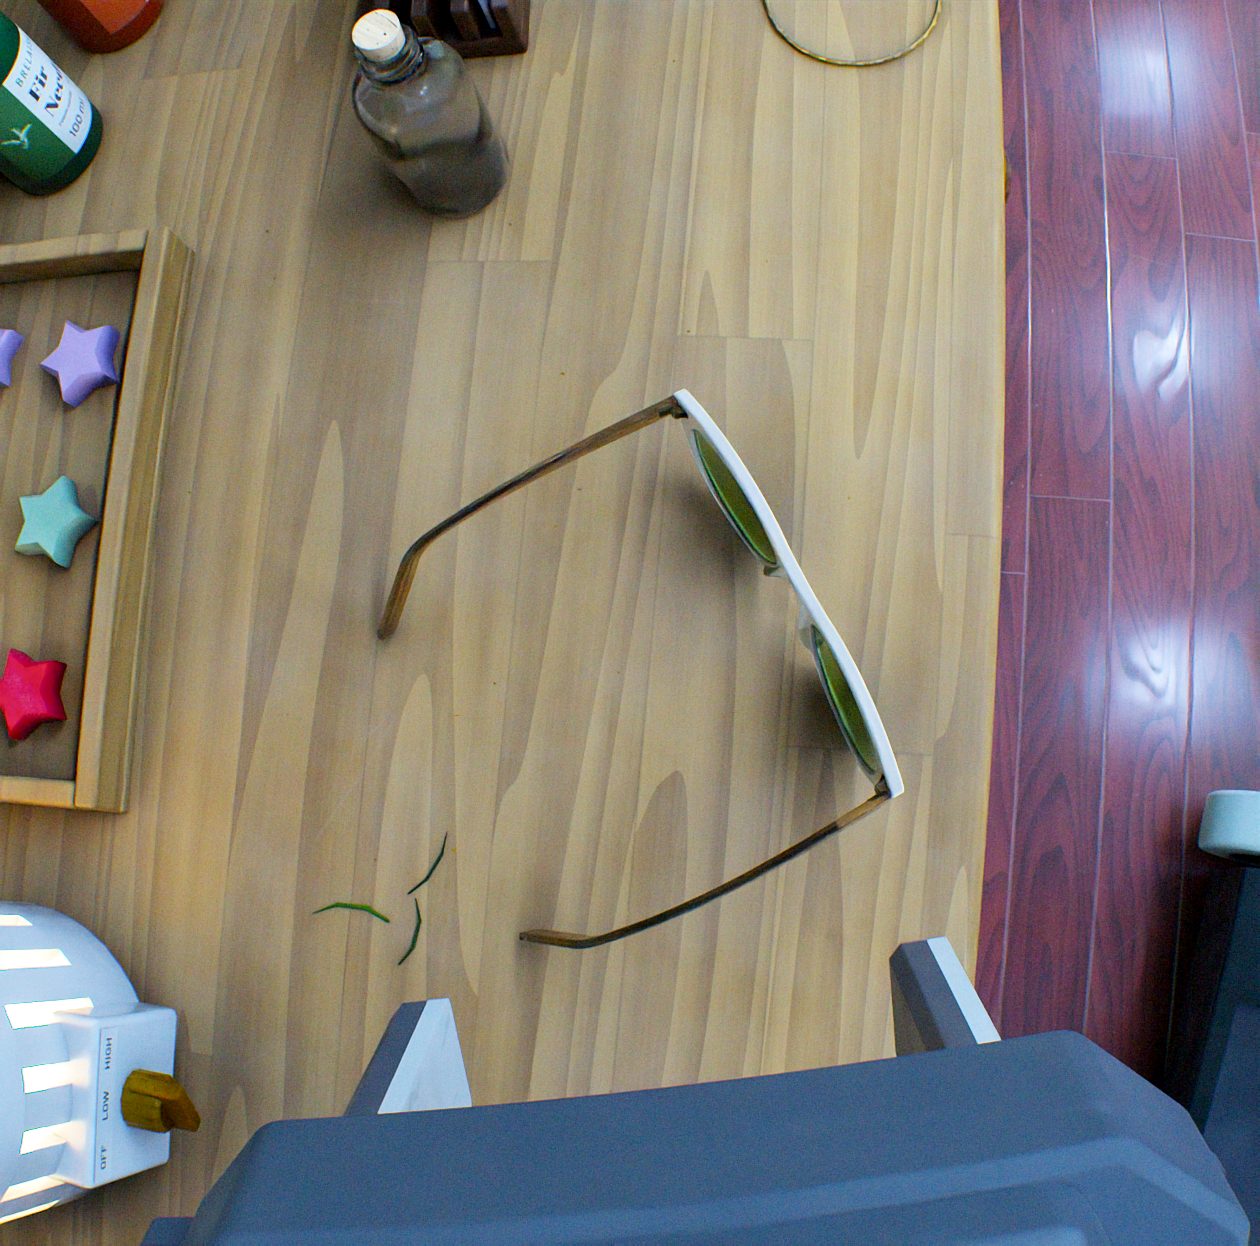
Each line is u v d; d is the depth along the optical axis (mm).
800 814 449
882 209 477
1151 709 1262
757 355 475
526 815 463
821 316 474
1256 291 1305
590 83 502
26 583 500
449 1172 140
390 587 483
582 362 485
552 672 469
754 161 487
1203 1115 1022
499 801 465
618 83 501
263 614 489
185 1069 467
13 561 503
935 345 466
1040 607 1293
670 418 476
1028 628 1292
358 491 490
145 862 481
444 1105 202
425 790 469
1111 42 1371
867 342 470
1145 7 1371
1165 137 1345
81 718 488
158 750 487
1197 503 1284
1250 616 1259
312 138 518
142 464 487
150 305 488
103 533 476
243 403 503
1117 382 1314
